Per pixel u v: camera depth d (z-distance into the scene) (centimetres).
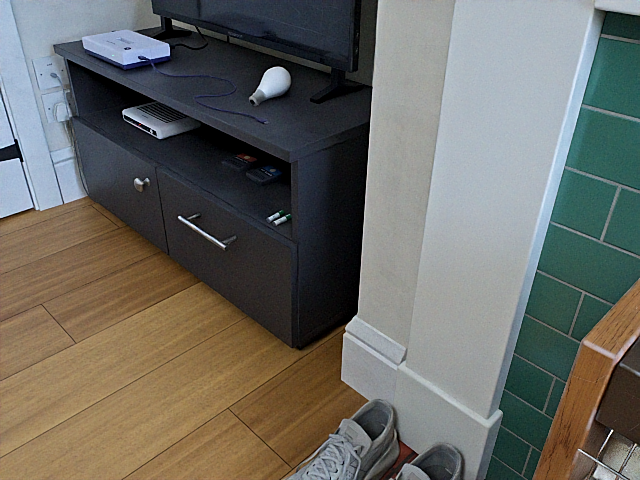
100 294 142.3
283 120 106.3
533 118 64.6
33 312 136.3
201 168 132.6
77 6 161.4
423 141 82.7
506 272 75.3
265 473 100.7
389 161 89.0
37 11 154.7
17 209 172.5
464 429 91.6
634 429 44.9
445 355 89.8
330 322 125.5
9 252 157.3
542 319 78.0
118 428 108.4
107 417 110.5
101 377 119.2
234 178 128.5
